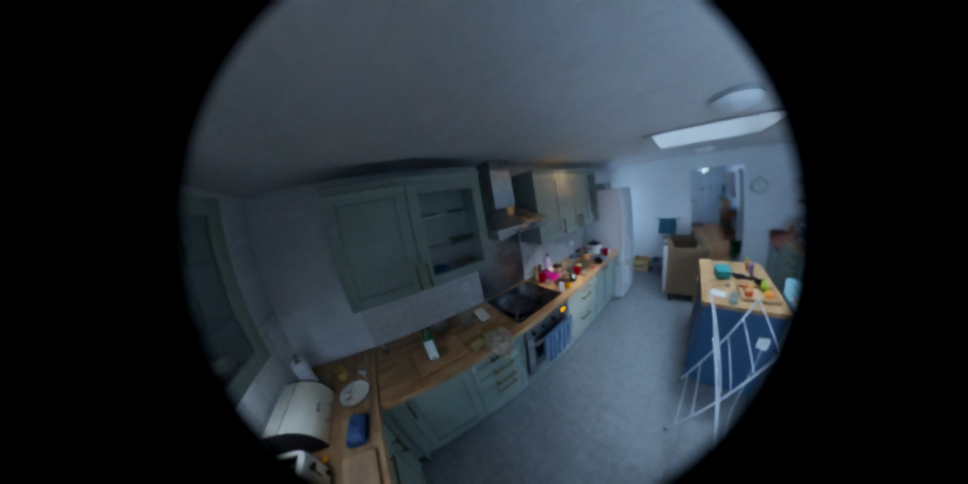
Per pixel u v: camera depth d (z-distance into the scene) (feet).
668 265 6.632
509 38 1.021
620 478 1.661
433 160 4.067
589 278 6.029
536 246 7.230
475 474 2.380
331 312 3.358
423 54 1.049
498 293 6.169
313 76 0.858
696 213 16.212
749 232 5.282
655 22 0.716
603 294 7.345
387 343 4.034
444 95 1.671
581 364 5.197
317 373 2.758
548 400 4.177
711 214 14.679
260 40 0.407
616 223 7.854
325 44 0.668
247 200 2.294
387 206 3.299
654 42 0.914
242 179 1.668
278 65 0.619
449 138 2.935
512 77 1.531
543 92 1.861
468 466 2.577
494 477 2.287
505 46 1.103
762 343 1.651
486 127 2.744
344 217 2.842
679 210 8.514
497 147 3.958
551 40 1.050
